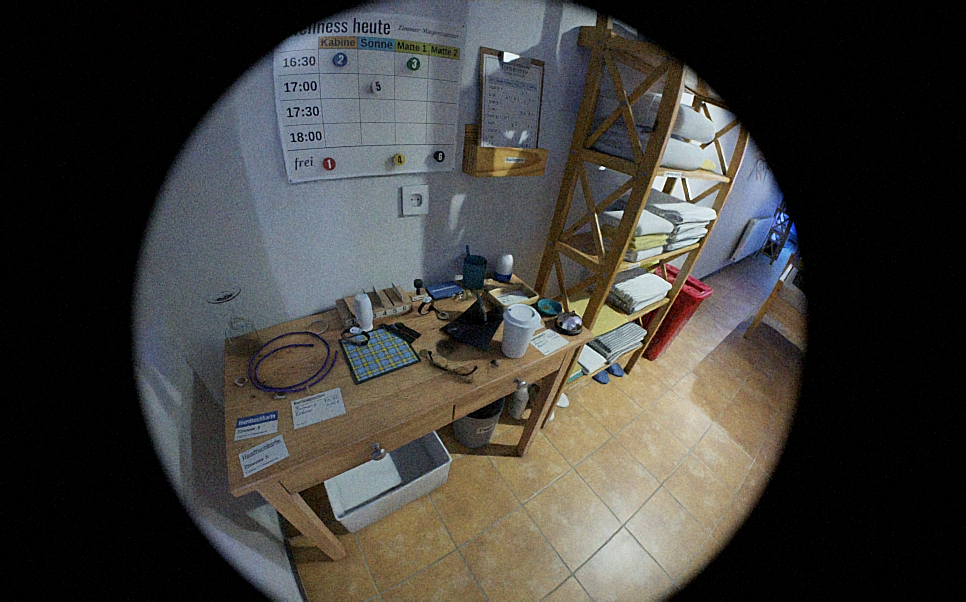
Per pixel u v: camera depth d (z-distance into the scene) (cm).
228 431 53.3
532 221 112.9
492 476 127.1
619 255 87.5
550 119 90.0
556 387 105.1
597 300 99.0
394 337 79.3
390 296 88.3
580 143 86.7
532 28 68.8
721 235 261.4
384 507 103.1
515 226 109.7
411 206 82.1
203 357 73.6
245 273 68.8
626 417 157.8
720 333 231.7
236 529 61.9
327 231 74.6
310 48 48.5
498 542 106.5
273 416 57.3
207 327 70.1
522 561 101.7
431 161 77.5
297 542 97.7
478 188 91.7
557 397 131.1
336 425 57.9
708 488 126.3
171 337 63.8
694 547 104.5
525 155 84.9
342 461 61.2
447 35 60.1
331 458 54.4
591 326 105.6
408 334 81.2
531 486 125.0
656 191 132.8
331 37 49.1
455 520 111.6
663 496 123.6
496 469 129.9
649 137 69.5
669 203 116.2
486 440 135.5
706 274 305.6
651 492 125.0
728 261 338.9
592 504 120.1
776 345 227.3
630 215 80.8
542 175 92.8
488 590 93.4
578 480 128.4
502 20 64.1
